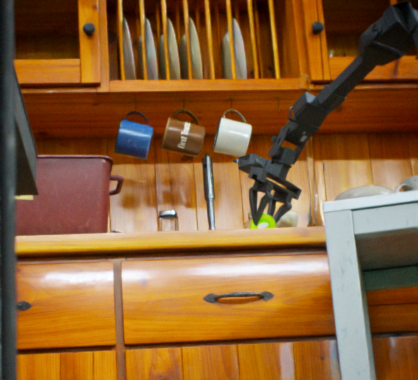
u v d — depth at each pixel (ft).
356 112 6.904
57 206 5.410
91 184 5.476
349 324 3.636
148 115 6.706
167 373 5.027
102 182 5.500
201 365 5.059
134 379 4.999
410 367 5.182
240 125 6.290
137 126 6.204
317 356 5.143
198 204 7.065
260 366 5.093
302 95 5.405
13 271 0.777
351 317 3.640
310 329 5.182
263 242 5.246
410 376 5.167
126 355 5.031
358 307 3.642
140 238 5.175
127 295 5.124
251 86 6.294
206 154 5.484
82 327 5.048
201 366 5.058
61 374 4.965
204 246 5.209
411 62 6.401
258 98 6.508
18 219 5.351
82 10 6.243
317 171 7.247
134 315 5.097
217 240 5.219
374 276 5.087
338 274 3.698
